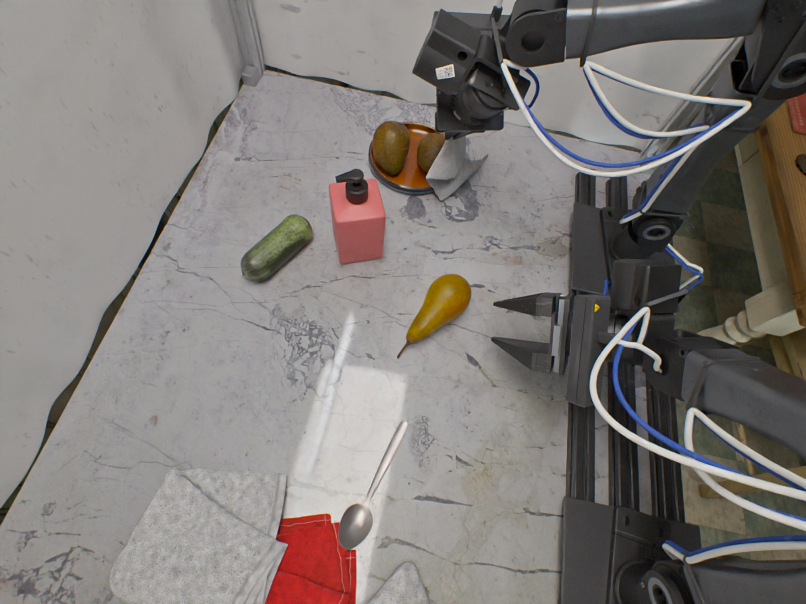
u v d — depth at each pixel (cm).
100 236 61.2
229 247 74.2
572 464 61.8
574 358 47.8
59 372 59.6
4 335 49.7
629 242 70.9
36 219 50.7
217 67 81.0
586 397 47.0
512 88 48.6
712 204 193.5
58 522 54.9
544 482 62.5
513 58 47.8
